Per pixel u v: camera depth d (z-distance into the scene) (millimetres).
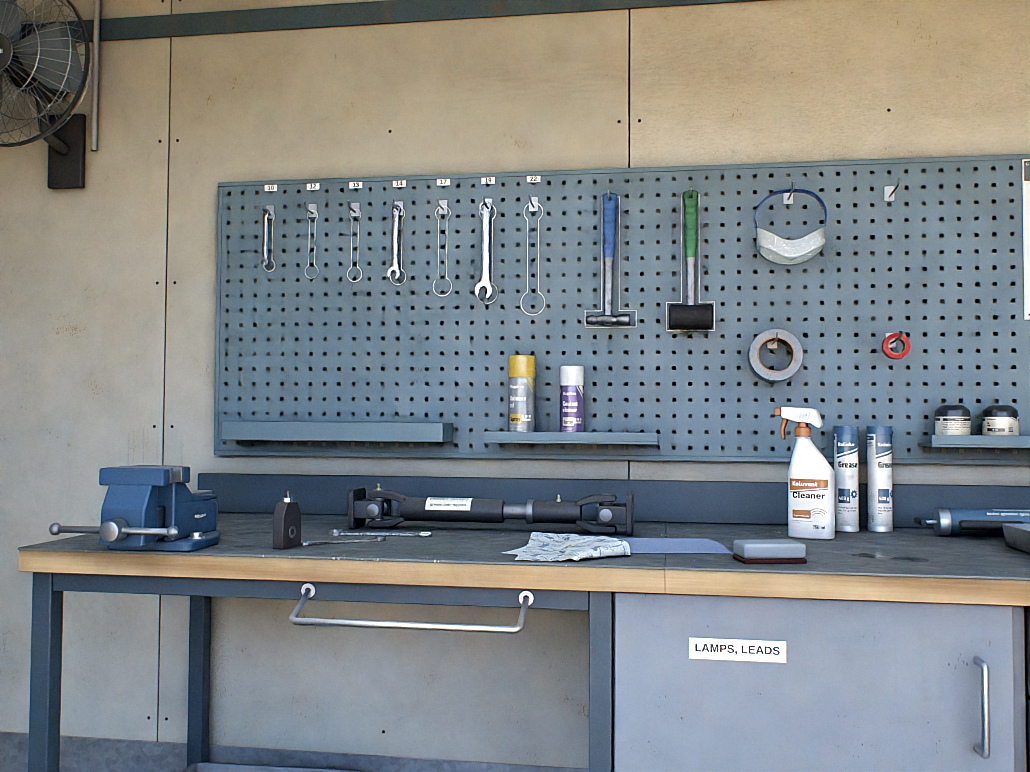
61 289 2537
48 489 2522
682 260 2254
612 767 1627
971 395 2142
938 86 2207
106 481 1680
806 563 1622
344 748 2370
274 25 2464
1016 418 2046
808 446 1972
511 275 2317
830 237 2203
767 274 2222
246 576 1694
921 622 1539
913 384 2163
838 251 2199
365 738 2362
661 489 2250
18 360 2549
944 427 2067
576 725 2282
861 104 2232
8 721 2515
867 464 2119
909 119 2214
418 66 2405
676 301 2253
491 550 1759
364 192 2384
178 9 2514
